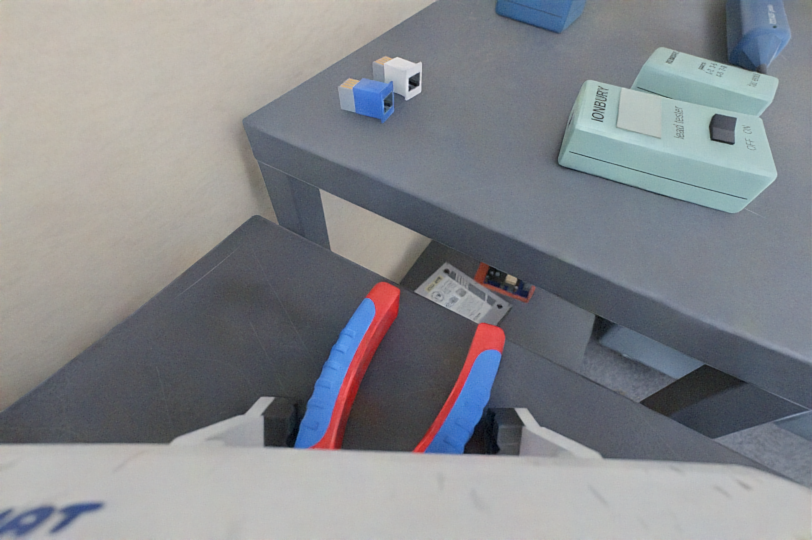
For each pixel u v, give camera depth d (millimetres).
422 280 681
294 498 70
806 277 185
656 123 205
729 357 175
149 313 165
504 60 300
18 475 73
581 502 75
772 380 174
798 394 173
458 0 367
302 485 74
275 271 184
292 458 82
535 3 330
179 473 75
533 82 282
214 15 212
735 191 198
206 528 62
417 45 303
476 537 64
